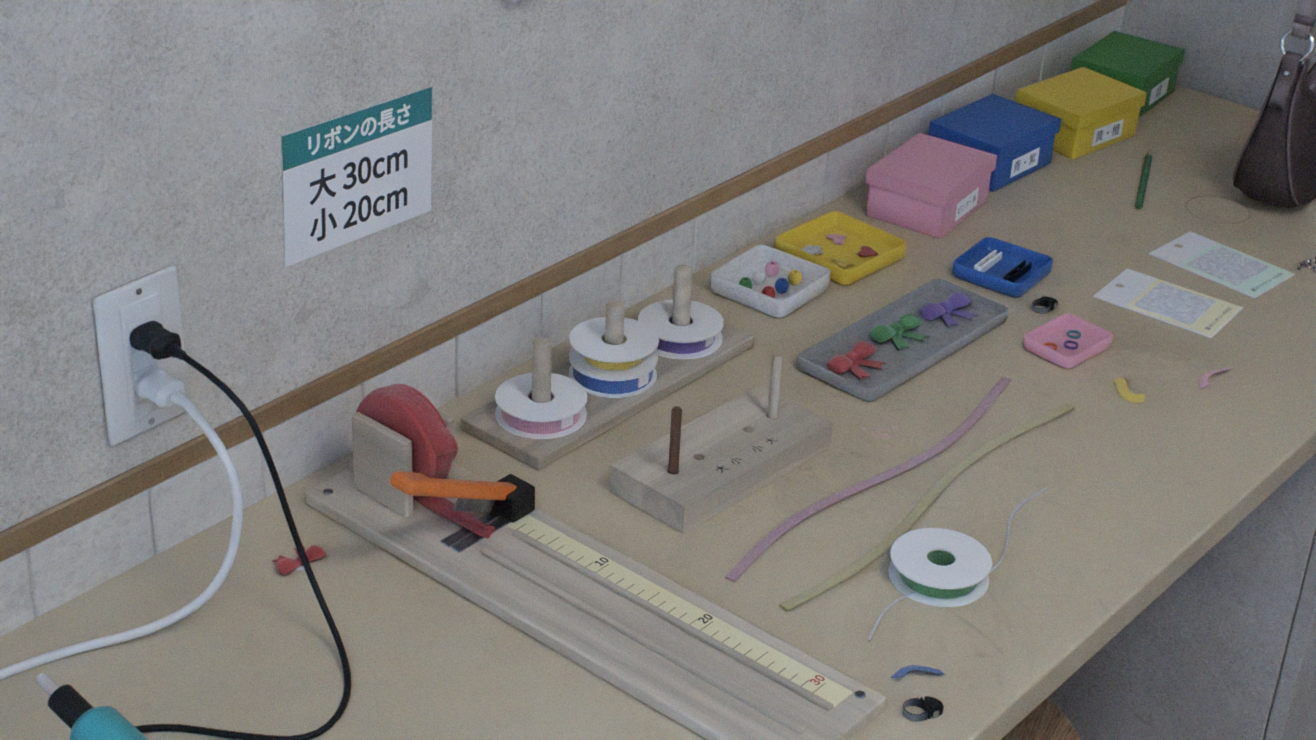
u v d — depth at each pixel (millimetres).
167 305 1435
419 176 1596
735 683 1403
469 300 1702
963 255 1968
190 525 1539
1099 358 1838
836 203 2090
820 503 1612
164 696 1384
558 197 1744
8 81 1272
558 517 1586
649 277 1890
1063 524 1608
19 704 1370
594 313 1843
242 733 1348
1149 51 2351
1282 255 2032
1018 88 2324
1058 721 1911
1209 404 1776
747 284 1901
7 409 1366
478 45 1596
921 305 1903
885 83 2096
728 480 1594
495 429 1669
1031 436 1718
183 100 1386
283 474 1599
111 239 1382
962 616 1499
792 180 2021
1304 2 2011
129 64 1340
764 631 1455
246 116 1436
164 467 1493
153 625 1429
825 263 1939
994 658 1459
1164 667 2165
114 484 1460
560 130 1713
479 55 1601
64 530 1443
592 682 1416
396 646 1441
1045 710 1924
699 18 1807
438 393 1712
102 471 1452
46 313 1362
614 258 1837
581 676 1421
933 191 2008
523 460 1648
